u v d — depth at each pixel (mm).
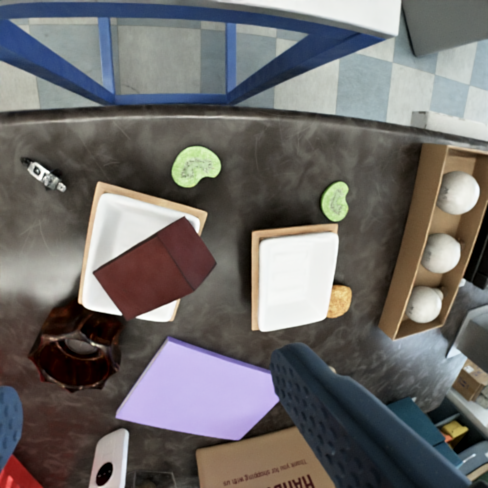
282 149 273
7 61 275
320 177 297
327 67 1038
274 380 81
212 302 324
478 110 1325
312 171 291
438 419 2104
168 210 221
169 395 355
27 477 358
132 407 347
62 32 756
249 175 275
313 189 300
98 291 242
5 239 231
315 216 315
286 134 268
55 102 837
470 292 485
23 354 283
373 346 452
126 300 203
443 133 325
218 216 284
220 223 287
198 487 509
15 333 271
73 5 175
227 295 326
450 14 840
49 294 265
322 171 295
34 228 236
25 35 269
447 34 898
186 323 326
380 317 424
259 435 472
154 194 257
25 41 269
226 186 273
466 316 510
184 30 857
